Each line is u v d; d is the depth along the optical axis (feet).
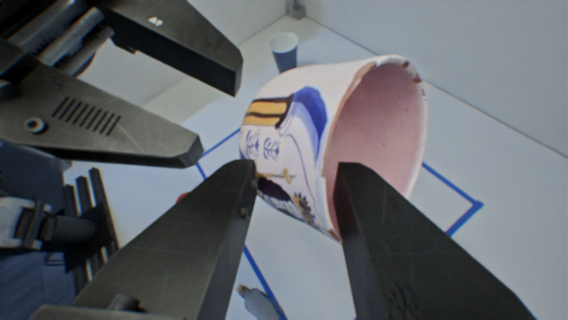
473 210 1.317
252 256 1.436
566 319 1.033
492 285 0.164
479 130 1.543
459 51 1.484
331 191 0.528
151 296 0.164
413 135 0.407
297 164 0.264
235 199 0.257
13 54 0.249
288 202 0.315
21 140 0.245
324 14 2.324
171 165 0.344
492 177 1.384
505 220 1.263
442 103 1.701
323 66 0.331
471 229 1.274
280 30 2.565
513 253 1.186
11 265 4.608
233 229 0.235
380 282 0.168
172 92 2.405
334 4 2.128
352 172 0.299
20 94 0.257
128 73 2.088
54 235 1.384
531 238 1.202
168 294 0.165
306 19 2.569
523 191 1.315
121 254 0.198
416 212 0.231
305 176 0.255
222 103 2.172
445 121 1.625
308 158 0.247
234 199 0.257
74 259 1.580
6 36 0.274
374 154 0.486
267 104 0.333
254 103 0.368
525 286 1.114
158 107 2.330
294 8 2.520
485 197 1.339
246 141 0.360
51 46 0.298
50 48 0.297
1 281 4.474
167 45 0.349
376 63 0.249
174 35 0.335
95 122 0.269
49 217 1.437
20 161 3.349
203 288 0.168
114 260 0.193
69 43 0.312
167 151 0.281
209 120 2.095
